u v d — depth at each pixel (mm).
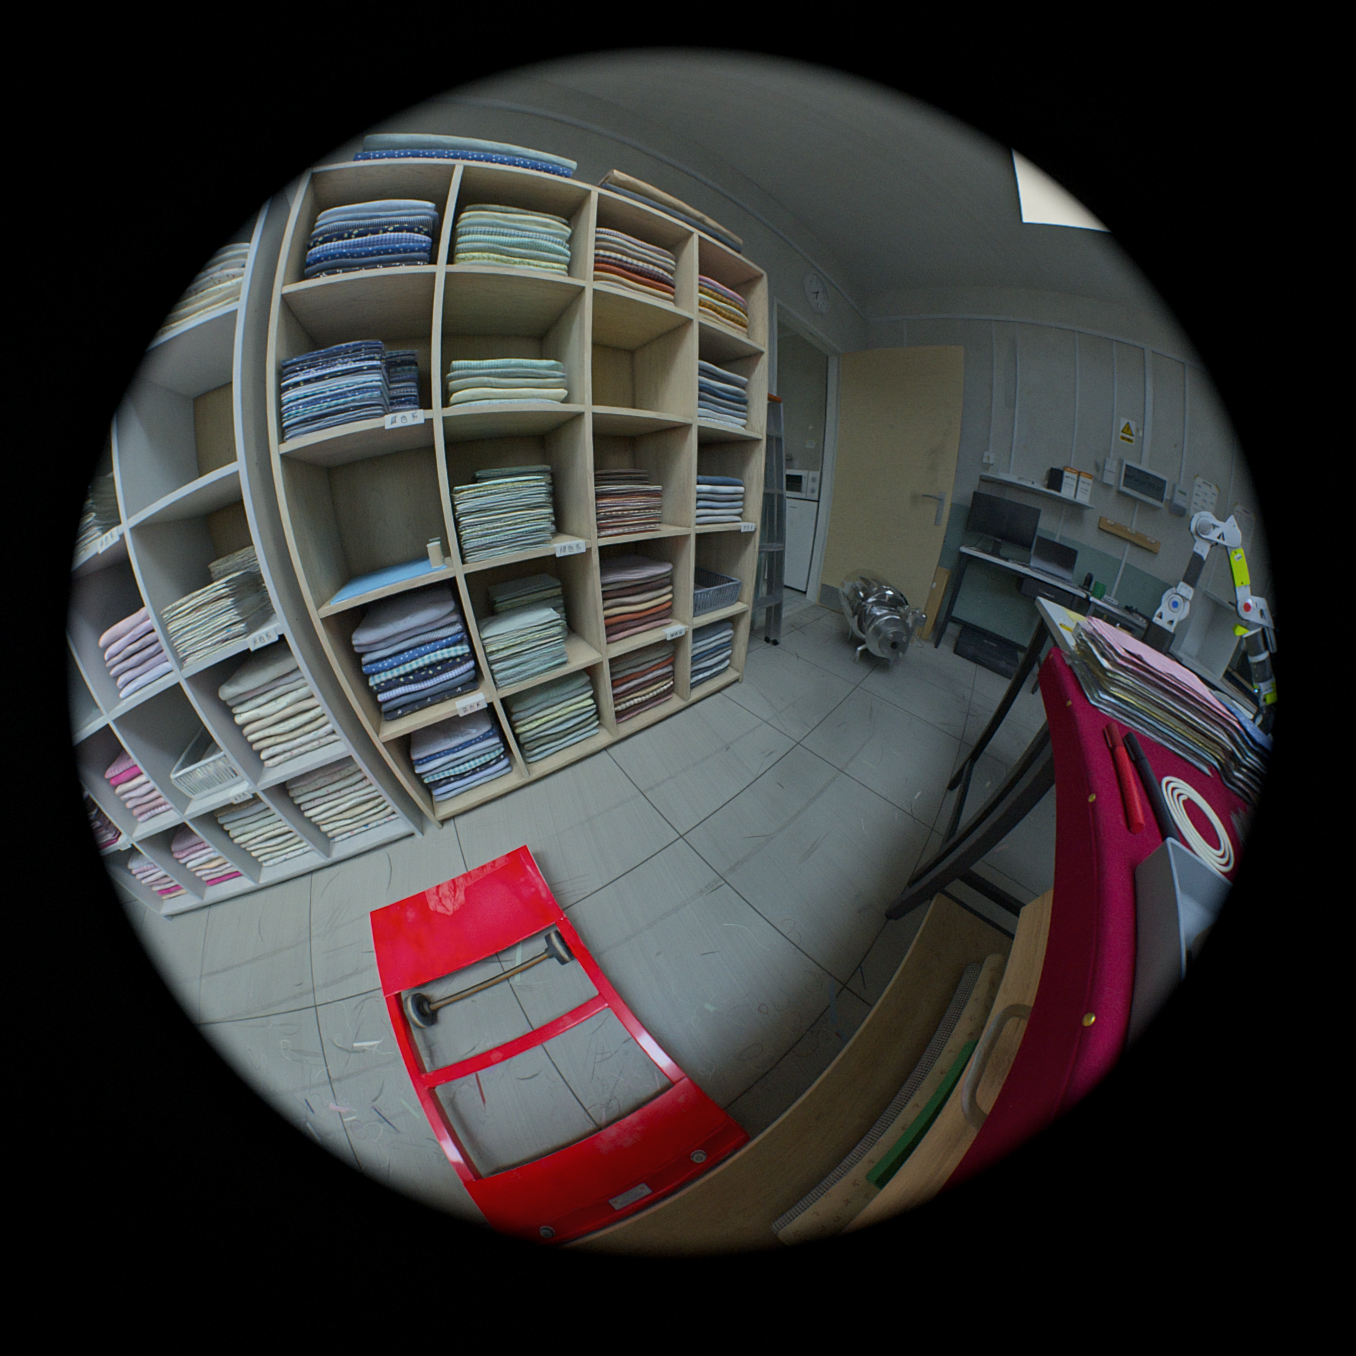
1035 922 126
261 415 217
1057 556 1126
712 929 606
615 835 846
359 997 279
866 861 722
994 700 1319
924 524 1602
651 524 888
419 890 594
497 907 546
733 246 571
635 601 1016
